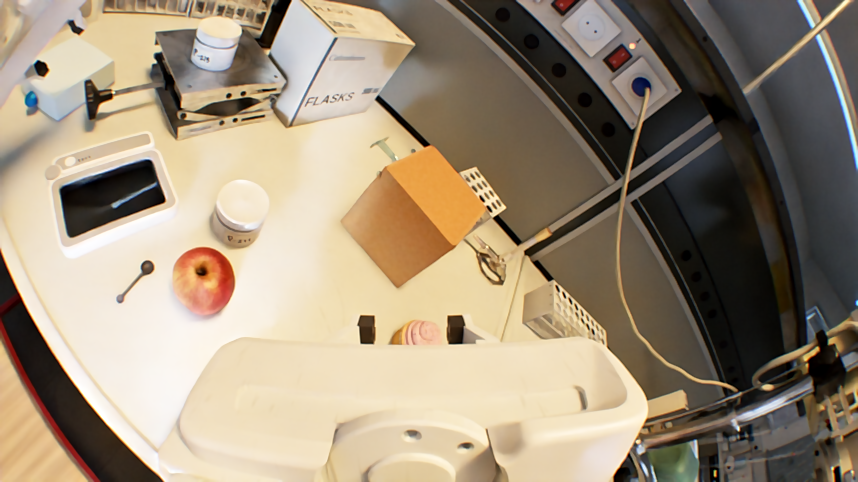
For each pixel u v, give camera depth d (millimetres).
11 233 168
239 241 346
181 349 266
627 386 102
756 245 467
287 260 394
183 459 85
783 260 434
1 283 503
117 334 227
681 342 692
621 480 550
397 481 93
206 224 345
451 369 132
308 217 446
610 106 512
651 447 484
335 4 437
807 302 1977
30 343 532
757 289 504
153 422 212
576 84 517
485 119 640
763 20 1091
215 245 342
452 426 89
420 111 691
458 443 90
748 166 439
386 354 143
